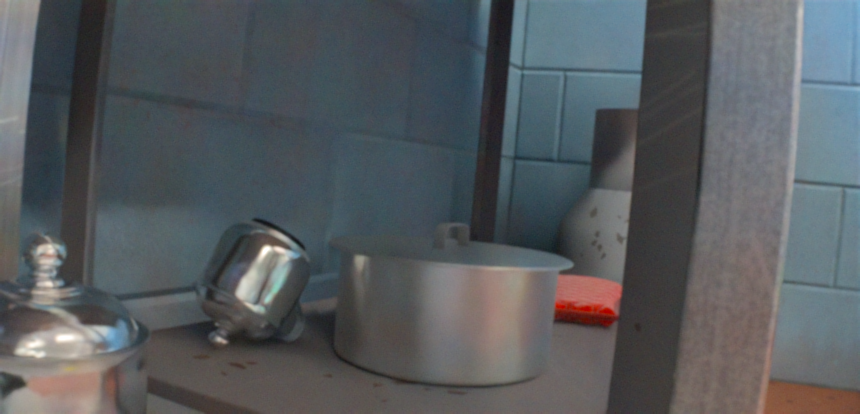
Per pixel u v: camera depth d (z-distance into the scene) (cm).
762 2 25.5
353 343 60.9
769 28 25.4
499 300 58.1
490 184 133.7
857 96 131.3
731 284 25.9
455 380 57.5
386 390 55.2
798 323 135.9
